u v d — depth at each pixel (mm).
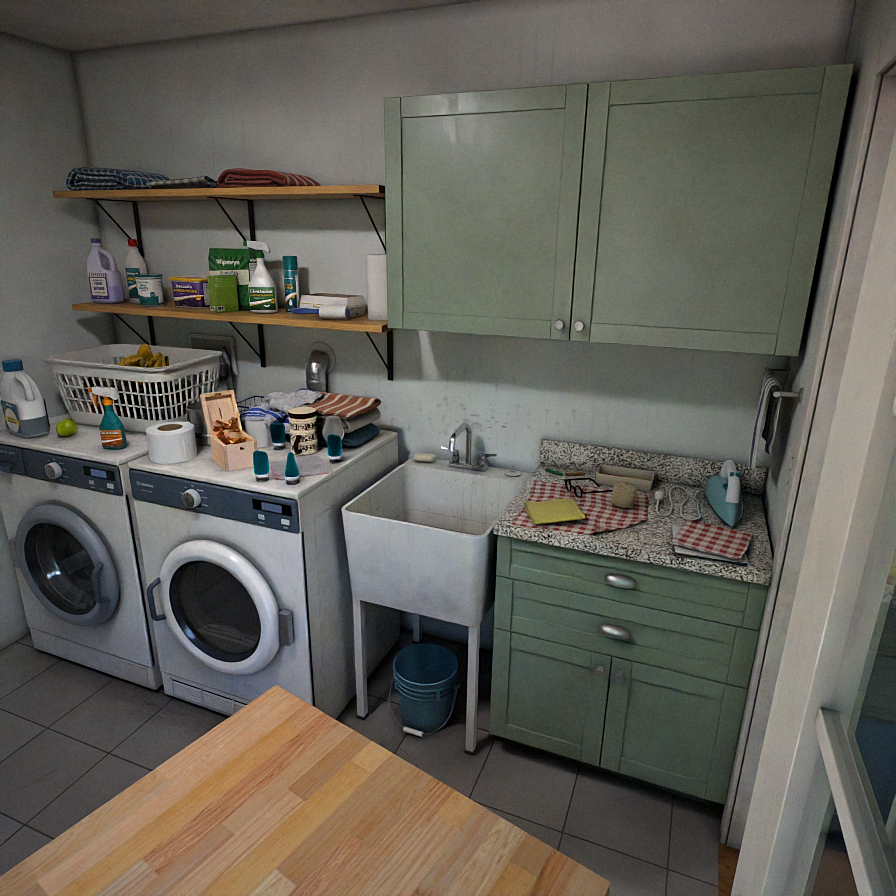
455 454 2467
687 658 1812
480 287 1991
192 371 2472
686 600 1768
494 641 2048
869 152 1285
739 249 1692
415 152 1945
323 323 2259
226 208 2622
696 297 1765
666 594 1788
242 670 2163
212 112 2518
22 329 2641
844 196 1469
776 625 1636
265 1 2061
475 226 1941
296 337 2676
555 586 1906
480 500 2421
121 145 2730
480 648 2778
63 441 2346
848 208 1329
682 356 2118
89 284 2725
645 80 1654
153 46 2532
